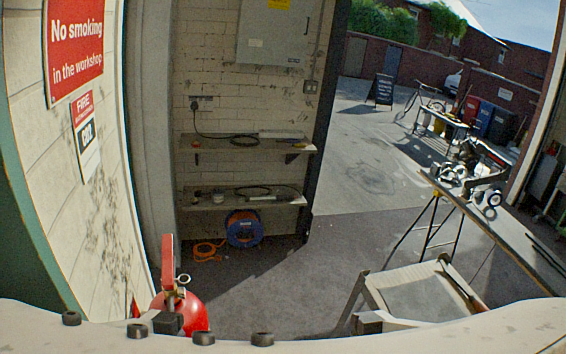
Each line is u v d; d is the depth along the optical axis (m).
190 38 1.453
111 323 0.080
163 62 1.222
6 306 0.051
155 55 1.193
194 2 1.354
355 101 7.517
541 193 3.002
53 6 0.192
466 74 7.797
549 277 1.087
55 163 0.254
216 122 1.753
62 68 0.244
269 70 1.681
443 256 0.919
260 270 1.984
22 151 0.185
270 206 1.868
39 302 0.231
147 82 1.245
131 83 1.221
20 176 0.182
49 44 0.204
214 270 1.912
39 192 0.217
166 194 1.573
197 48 1.494
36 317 0.053
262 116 1.820
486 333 0.057
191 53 1.498
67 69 0.258
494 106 6.338
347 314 0.867
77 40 0.270
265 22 1.412
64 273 0.255
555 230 2.949
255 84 1.702
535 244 1.353
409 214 2.901
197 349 0.058
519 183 3.286
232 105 1.728
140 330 0.059
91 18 0.299
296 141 1.793
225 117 1.754
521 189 3.292
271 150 1.669
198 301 0.595
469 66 7.627
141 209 1.571
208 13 1.409
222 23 1.461
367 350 0.059
